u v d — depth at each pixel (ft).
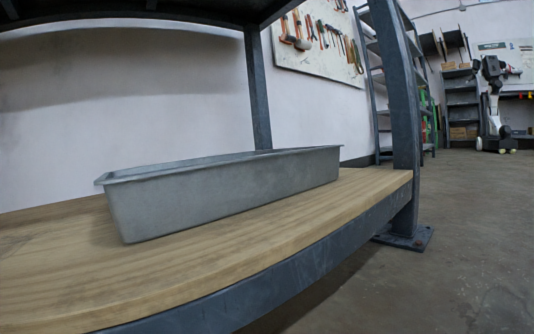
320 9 4.291
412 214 1.423
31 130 1.482
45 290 0.289
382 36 1.336
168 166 1.548
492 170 3.079
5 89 1.156
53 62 1.542
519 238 0.877
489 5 5.403
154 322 0.357
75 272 0.395
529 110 5.446
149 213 0.619
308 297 1.082
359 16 5.308
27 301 0.229
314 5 4.151
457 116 9.421
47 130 1.622
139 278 0.408
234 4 2.354
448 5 7.625
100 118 2.040
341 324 0.830
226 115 3.101
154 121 2.470
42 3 1.020
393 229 1.570
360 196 0.910
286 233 0.626
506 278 0.639
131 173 1.362
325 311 0.945
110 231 0.722
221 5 2.333
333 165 1.282
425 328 0.638
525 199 1.387
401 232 1.510
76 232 0.699
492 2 5.140
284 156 0.987
